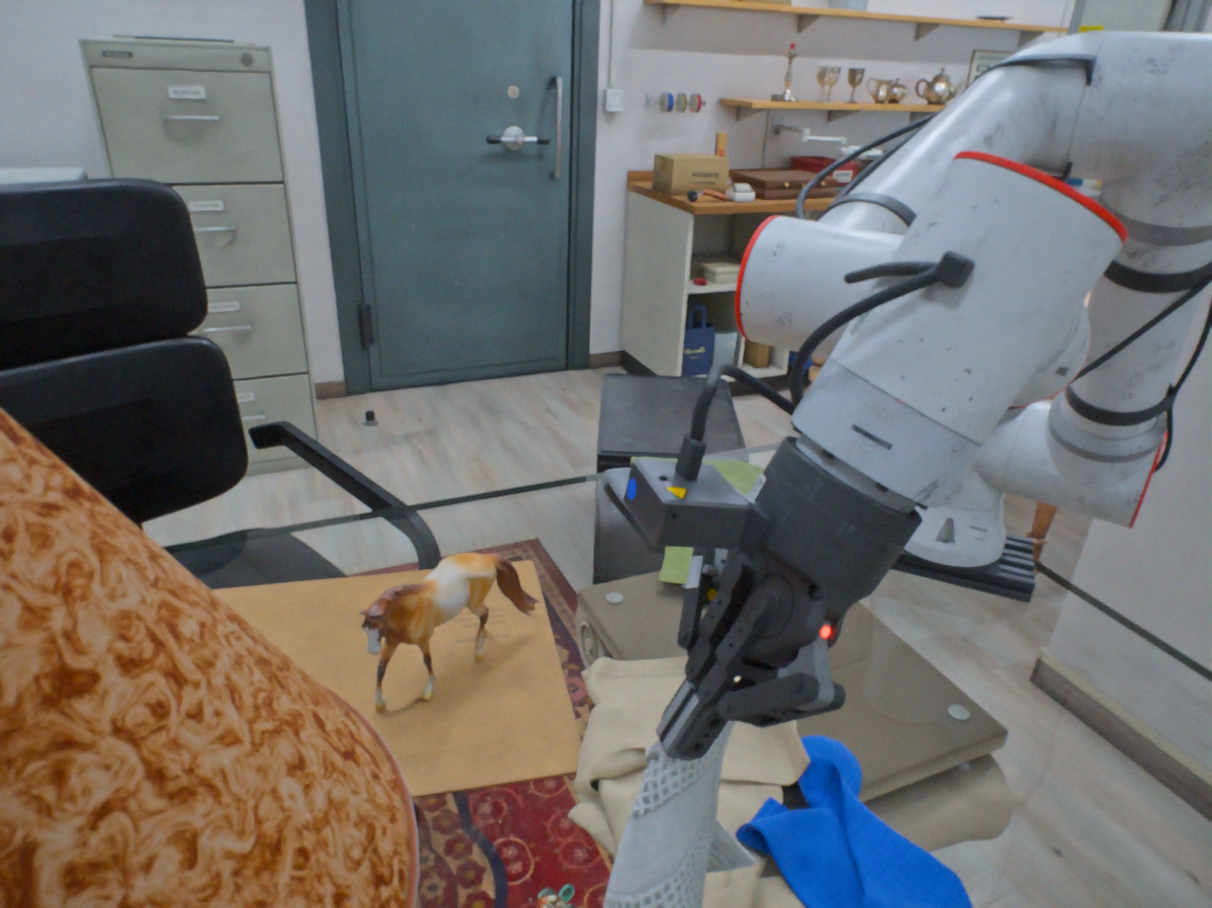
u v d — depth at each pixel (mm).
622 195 3631
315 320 3316
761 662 402
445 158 3257
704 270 3446
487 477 2903
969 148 586
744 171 3460
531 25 3181
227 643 331
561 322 3772
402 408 3410
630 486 377
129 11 2667
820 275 473
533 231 3530
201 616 324
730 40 3536
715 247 3893
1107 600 1850
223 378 1500
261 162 2443
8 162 2702
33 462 277
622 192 3625
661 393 2544
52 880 241
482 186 3362
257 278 2572
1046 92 680
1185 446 1643
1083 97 668
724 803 730
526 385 3701
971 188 339
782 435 3337
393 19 2981
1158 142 652
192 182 2393
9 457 266
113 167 2298
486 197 3387
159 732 277
